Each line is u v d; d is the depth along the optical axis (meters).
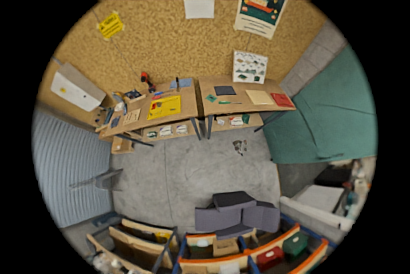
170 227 0.864
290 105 0.579
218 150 1.338
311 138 0.501
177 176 1.202
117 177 1.145
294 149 0.751
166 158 1.308
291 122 0.764
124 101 0.668
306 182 0.960
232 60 0.568
